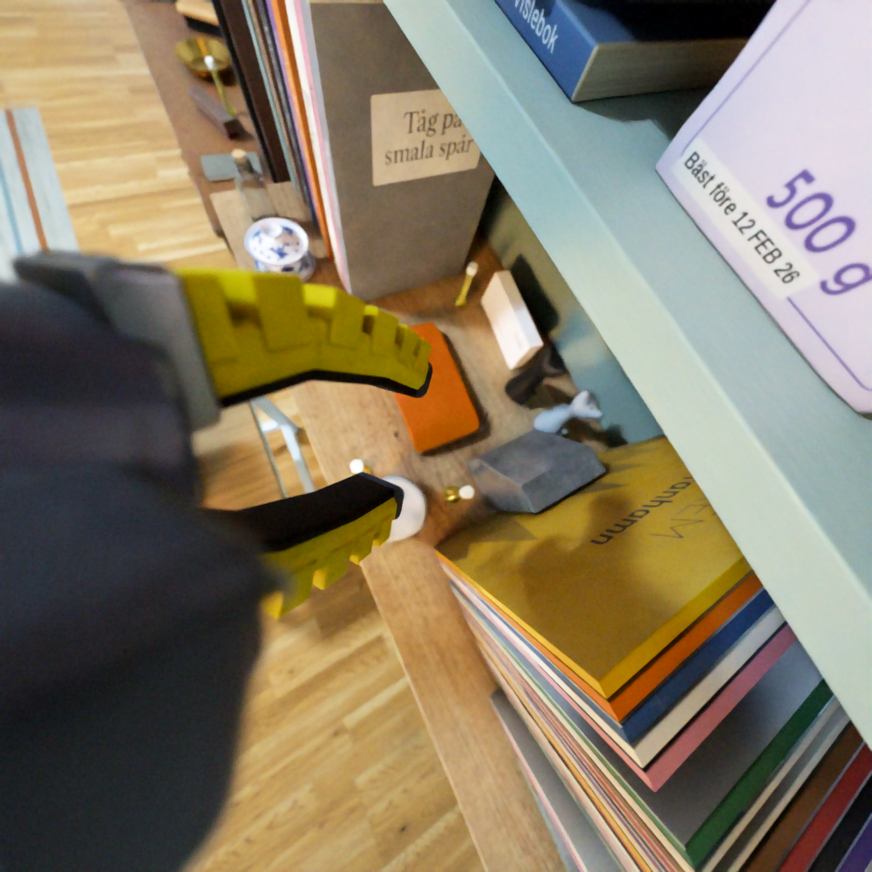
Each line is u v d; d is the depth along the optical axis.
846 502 0.069
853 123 0.060
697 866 0.082
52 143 1.177
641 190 0.088
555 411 0.423
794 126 0.066
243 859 0.729
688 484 0.197
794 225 0.071
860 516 0.068
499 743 0.341
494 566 0.222
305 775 0.791
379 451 0.410
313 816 0.772
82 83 1.282
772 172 0.071
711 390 0.073
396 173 0.308
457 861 0.797
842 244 0.067
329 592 0.918
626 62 0.090
